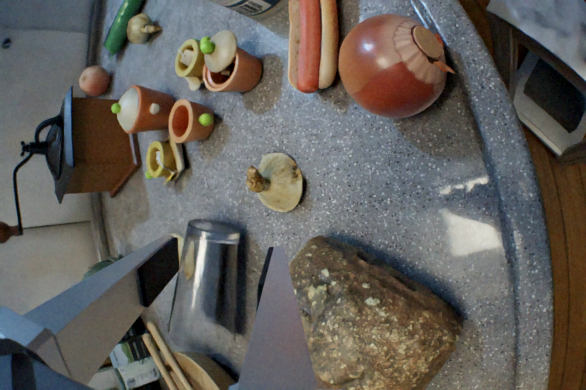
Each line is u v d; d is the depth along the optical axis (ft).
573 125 1.803
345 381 0.640
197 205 1.386
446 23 0.600
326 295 0.724
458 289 0.733
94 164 1.534
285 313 0.239
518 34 0.947
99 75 1.928
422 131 0.773
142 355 1.620
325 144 0.963
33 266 1.760
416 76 0.567
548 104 1.966
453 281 0.742
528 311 0.528
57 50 2.126
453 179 0.732
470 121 0.686
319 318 0.711
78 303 0.204
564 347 2.328
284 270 0.322
